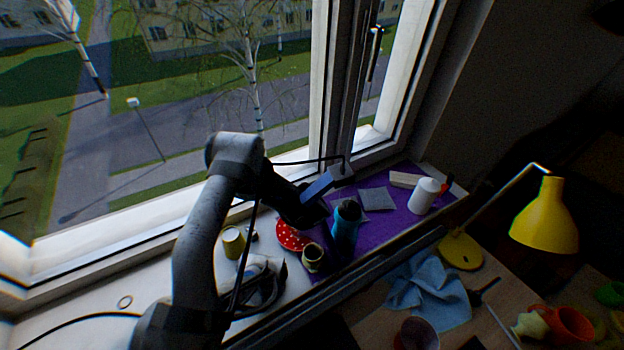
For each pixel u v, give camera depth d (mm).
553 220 529
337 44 585
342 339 679
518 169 1643
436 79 849
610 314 1003
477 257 852
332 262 659
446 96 838
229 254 701
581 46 1160
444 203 890
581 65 1340
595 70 1546
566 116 1962
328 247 639
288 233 779
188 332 222
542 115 1577
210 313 242
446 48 783
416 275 821
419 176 950
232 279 405
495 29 720
